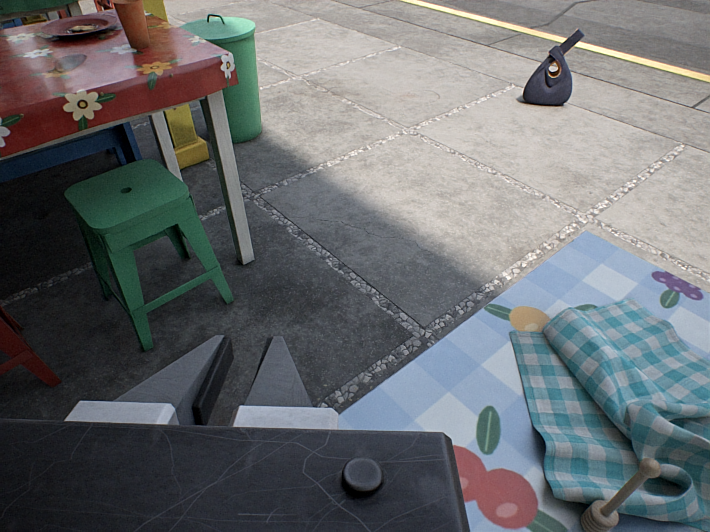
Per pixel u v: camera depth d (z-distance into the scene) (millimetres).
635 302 544
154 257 1757
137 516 62
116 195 1275
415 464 70
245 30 2107
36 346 1449
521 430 430
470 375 475
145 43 1263
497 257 1729
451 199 2011
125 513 63
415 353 1412
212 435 75
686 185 2069
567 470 398
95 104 1077
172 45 1278
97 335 1479
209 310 1554
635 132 2449
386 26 3914
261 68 3219
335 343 1445
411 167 2212
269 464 70
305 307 1558
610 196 2017
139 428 77
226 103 2249
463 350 499
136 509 63
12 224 1925
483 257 1730
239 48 2104
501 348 500
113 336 1476
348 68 3192
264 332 1481
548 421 435
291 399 105
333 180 2136
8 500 65
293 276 1669
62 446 73
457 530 60
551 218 1902
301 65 3249
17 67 1172
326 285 1633
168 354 1421
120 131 1973
